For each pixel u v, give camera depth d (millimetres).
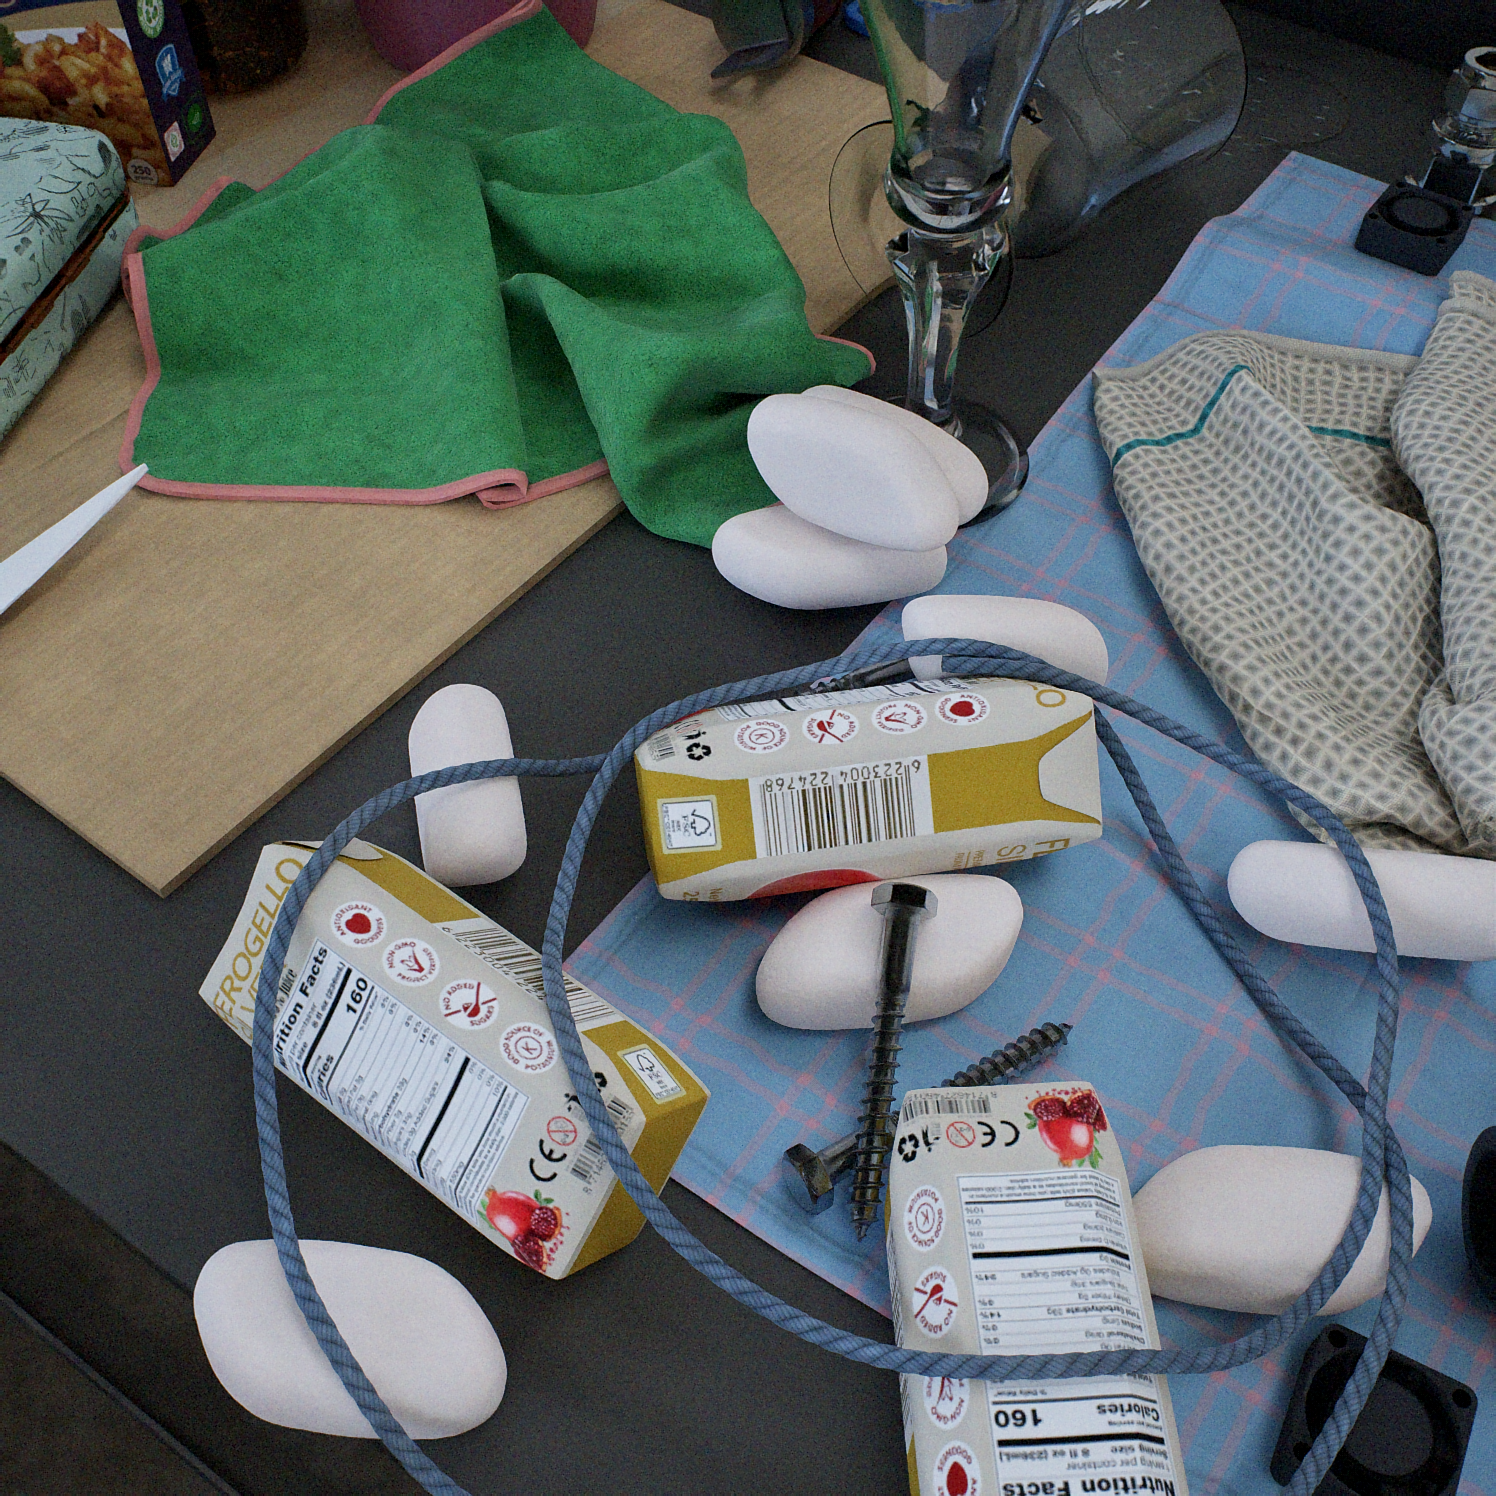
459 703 398
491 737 393
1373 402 523
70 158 512
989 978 373
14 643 449
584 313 484
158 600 460
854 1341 295
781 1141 363
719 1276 303
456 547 475
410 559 472
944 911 372
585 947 394
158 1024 381
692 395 491
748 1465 321
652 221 536
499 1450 322
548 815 420
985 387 531
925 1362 289
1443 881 367
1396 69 661
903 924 359
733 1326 338
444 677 449
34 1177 1098
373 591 463
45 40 554
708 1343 336
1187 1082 370
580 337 481
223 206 564
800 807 369
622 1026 338
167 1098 369
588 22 646
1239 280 558
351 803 422
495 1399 313
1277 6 683
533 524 481
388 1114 330
